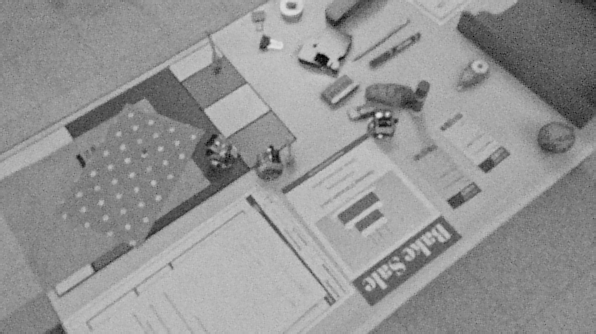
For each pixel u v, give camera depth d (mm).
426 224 964
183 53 1161
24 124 2151
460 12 1183
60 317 915
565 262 1822
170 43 2313
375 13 1191
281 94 1104
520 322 1739
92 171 1032
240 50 1159
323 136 1055
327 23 1177
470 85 1090
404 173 1012
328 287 918
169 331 895
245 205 993
